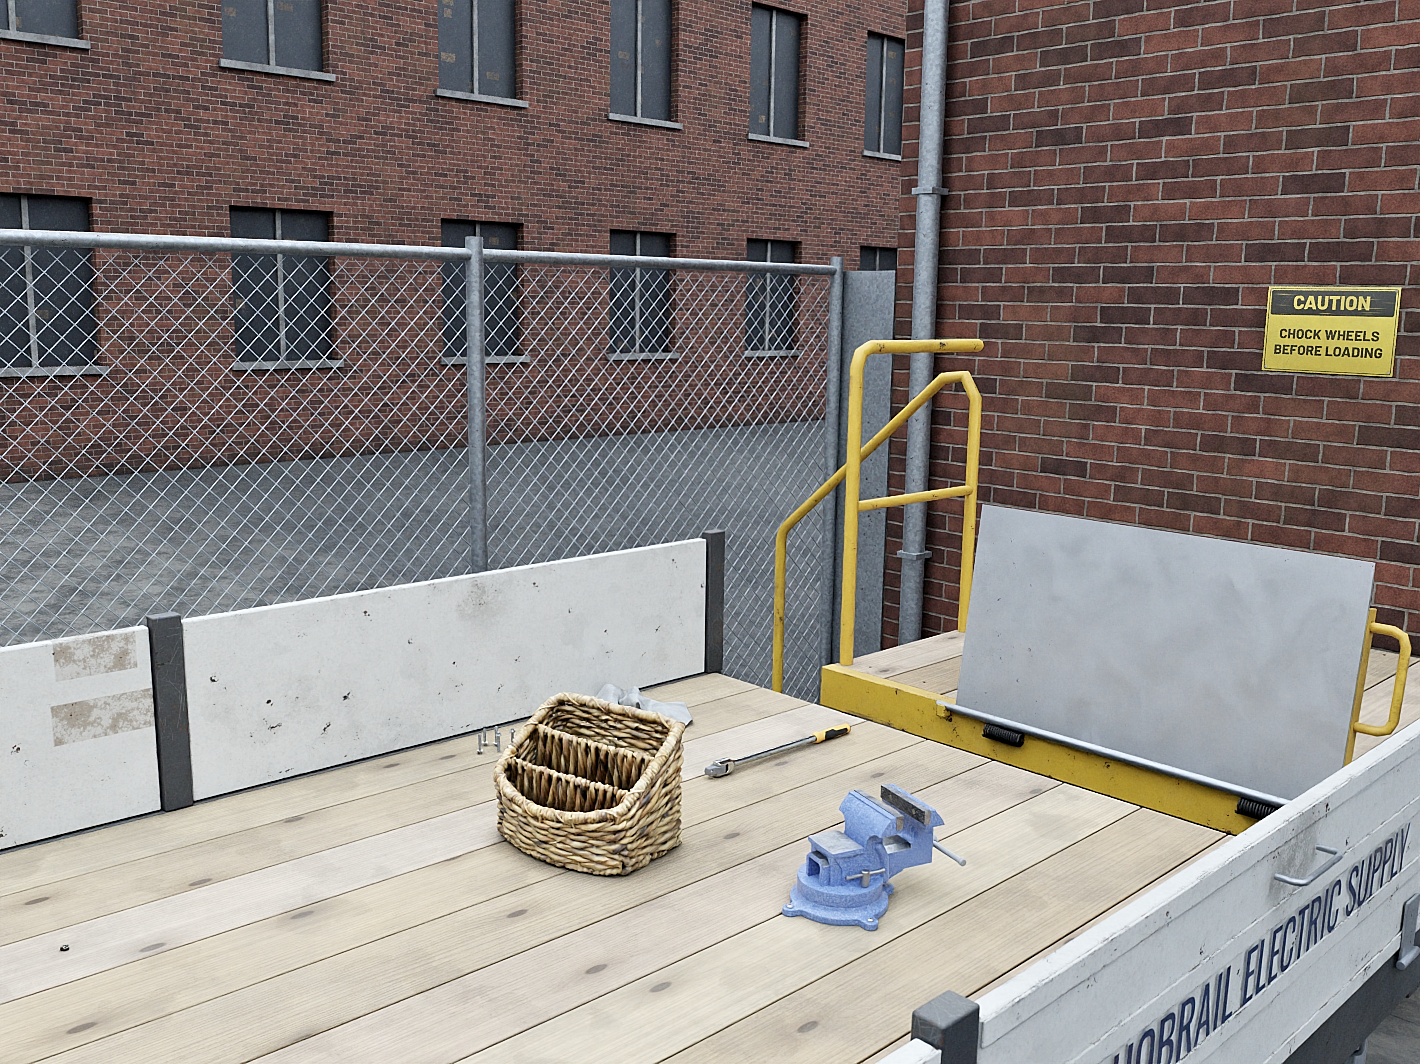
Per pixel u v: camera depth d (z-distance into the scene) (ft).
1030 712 10.636
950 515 17.276
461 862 7.946
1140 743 9.915
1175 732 9.710
